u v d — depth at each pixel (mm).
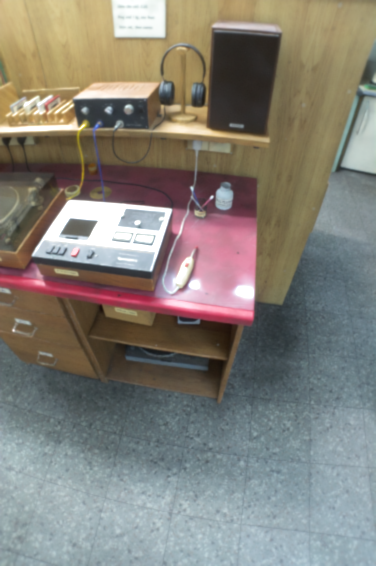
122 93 902
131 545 1109
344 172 2988
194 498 1237
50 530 1129
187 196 1193
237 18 838
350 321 1829
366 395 1524
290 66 921
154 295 889
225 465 1330
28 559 1062
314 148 1134
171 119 987
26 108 980
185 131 934
